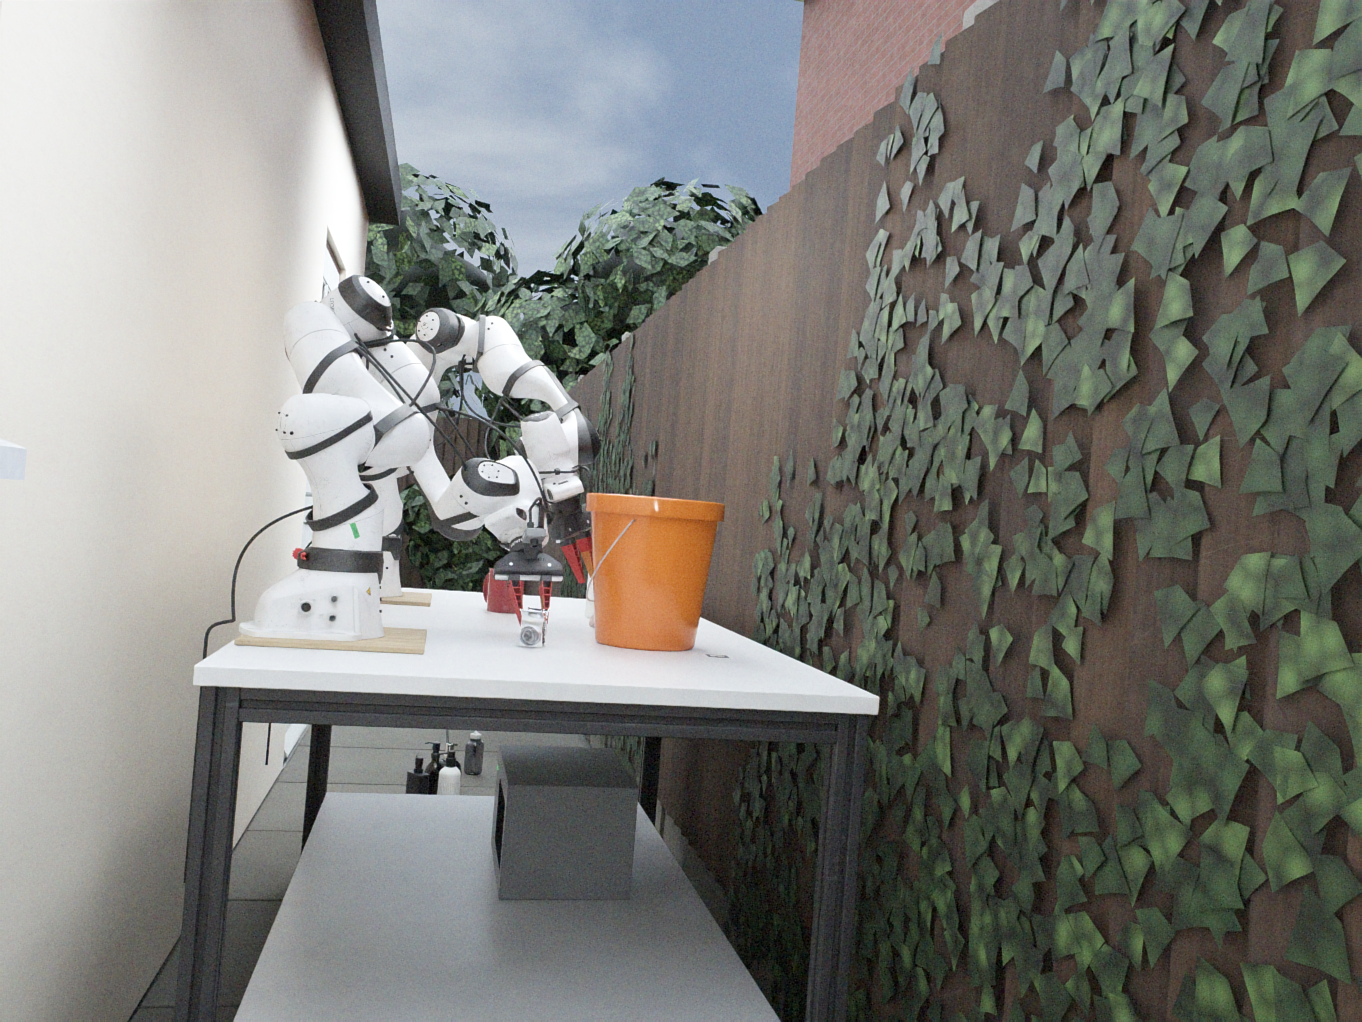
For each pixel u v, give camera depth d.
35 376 1.388
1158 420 1.135
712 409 3.132
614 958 2.001
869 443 1.913
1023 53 1.506
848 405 2.066
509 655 1.795
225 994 2.266
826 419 2.174
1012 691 1.400
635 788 2.311
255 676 1.472
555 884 2.278
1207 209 1.086
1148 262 1.199
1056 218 1.364
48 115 1.364
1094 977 1.193
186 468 2.225
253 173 2.671
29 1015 1.564
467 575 8.925
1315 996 0.888
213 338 2.376
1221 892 0.994
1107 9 1.291
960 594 1.542
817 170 2.362
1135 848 1.121
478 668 1.624
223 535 2.657
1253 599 0.983
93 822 1.790
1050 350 1.355
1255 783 0.989
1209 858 1.012
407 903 2.194
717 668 1.837
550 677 1.591
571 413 2.408
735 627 2.684
